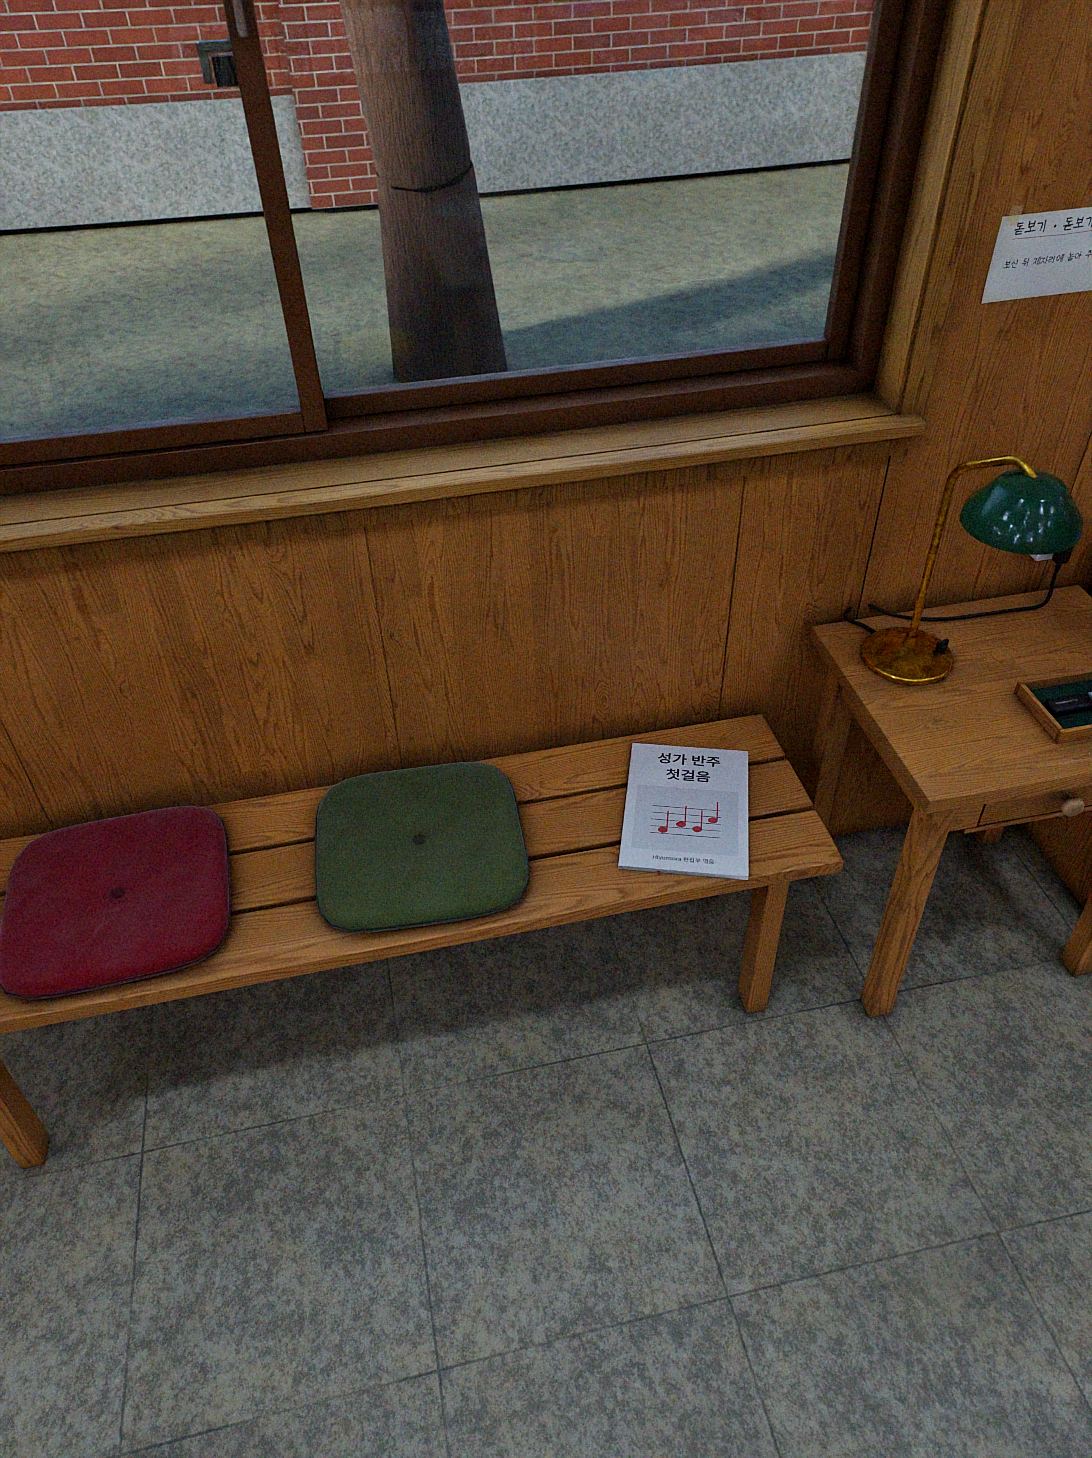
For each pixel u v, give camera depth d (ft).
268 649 5.801
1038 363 5.699
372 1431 5.201
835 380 5.799
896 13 4.865
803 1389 5.295
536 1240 5.827
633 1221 5.890
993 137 4.896
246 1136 6.295
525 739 6.628
